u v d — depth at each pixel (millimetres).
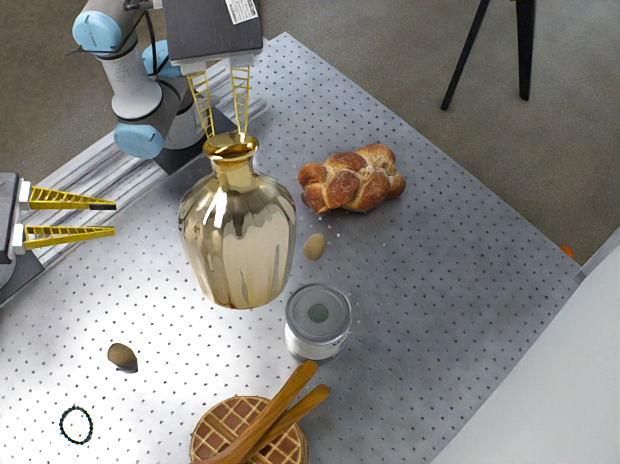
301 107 1323
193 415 993
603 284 779
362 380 1029
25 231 630
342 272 1130
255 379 1020
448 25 2767
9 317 1042
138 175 1212
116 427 961
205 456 881
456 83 2382
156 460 939
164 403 1000
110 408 976
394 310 1098
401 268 1141
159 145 1016
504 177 2336
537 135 2458
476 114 2491
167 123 1033
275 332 1064
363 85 2531
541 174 2357
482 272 1146
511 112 2512
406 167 1258
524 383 737
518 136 2447
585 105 2573
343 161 1170
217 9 637
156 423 970
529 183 2330
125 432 958
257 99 1289
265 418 892
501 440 541
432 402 1015
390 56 2631
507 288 1131
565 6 2936
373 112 1328
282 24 2698
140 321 1058
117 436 953
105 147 1207
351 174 1157
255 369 1029
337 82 1367
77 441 935
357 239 1167
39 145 2294
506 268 1153
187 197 680
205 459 867
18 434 937
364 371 1038
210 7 635
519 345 1075
